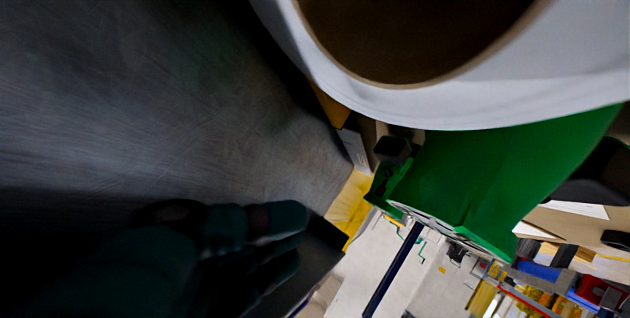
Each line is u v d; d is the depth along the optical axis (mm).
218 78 182
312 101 325
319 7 77
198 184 221
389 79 83
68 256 154
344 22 86
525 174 93
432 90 71
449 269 8351
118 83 130
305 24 77
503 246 95
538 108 55
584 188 120
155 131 161
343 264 7629
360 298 7006
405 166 307
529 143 93
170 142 175
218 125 205
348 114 327
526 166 93
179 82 158
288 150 337
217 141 214
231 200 280
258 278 76
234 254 55
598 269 2282
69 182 134
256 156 278
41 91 108
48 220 135
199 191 227
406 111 92
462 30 67
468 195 98
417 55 79
